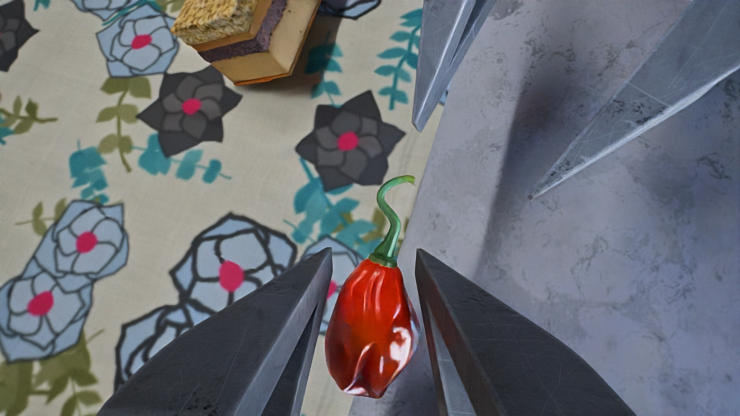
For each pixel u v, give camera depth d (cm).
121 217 22.3
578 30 24.0
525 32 24.2
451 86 23.5
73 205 22.7
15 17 26.9
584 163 11.1
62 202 22.8
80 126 24.2
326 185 22.1
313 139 23.0
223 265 21.2
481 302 9.9
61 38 26.1
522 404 6.7
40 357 20.4
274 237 21.5
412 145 22.5
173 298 20.9
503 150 22.1
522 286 20.0
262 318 9.1
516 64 23.6
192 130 23.6
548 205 21.1
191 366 7.5
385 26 24.8
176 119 23.9
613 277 19.9
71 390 19.9
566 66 23.4
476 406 7.8
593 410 6.6
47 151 23.8
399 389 19.0
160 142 23.5
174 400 6.7
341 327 12.3
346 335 12.2
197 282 21.0
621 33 23.8
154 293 21.0
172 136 23.6
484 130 22.5
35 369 20.3
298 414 10.8
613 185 21.2
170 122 23.9
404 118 23.0
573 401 6.8
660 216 20.6
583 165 11.1
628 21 24.0
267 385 8.0
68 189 23.0
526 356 7.9
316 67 24.3
